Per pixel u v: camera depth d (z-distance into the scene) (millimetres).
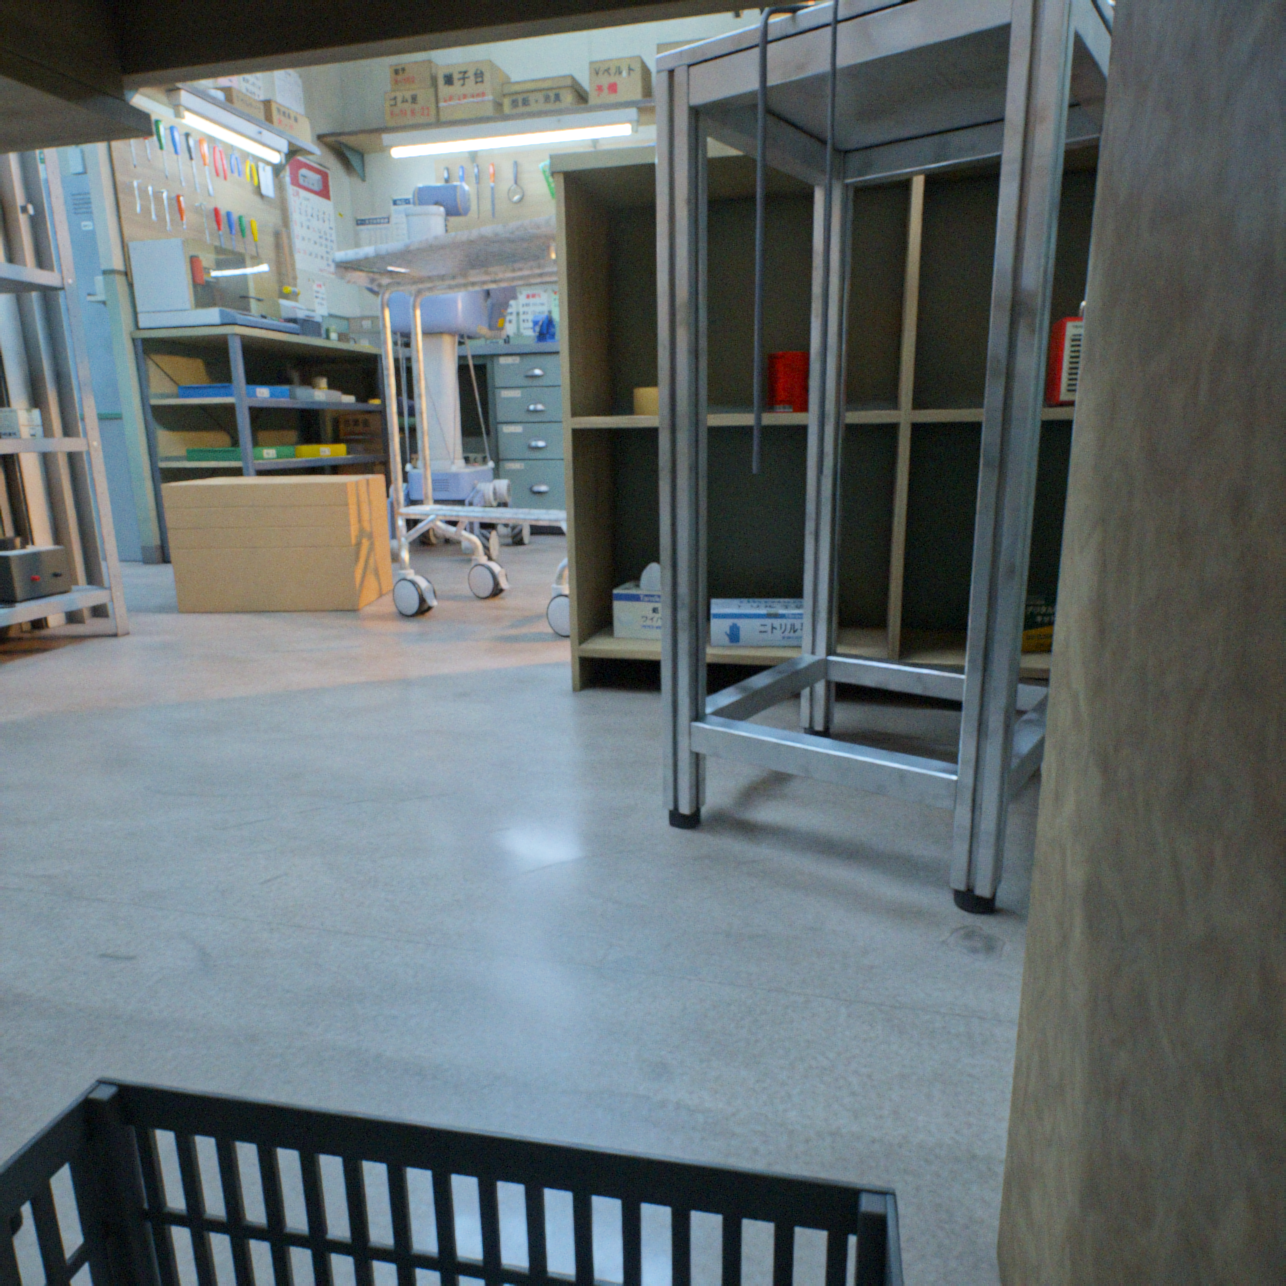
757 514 1807
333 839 1097
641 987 796
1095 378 387
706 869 1007
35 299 2265
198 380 3668
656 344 1779
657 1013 760
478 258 2285
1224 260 247
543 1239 373
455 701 1652
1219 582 241
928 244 1621
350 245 4676
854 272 1661
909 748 1374
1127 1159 297
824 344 843
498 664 1911
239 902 952
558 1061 704
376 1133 377
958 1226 553
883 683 1319
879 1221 328
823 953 842
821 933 876
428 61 4184
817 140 1148
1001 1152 609
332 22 437
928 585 1757
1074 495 417
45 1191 373
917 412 1440
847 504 1760
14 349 2220
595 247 1674
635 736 1448
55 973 831
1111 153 376
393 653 2021
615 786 1246
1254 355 225
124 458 3469
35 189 2226
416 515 2477
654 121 4172
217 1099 390
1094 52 811
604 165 1466
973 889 907
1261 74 228
